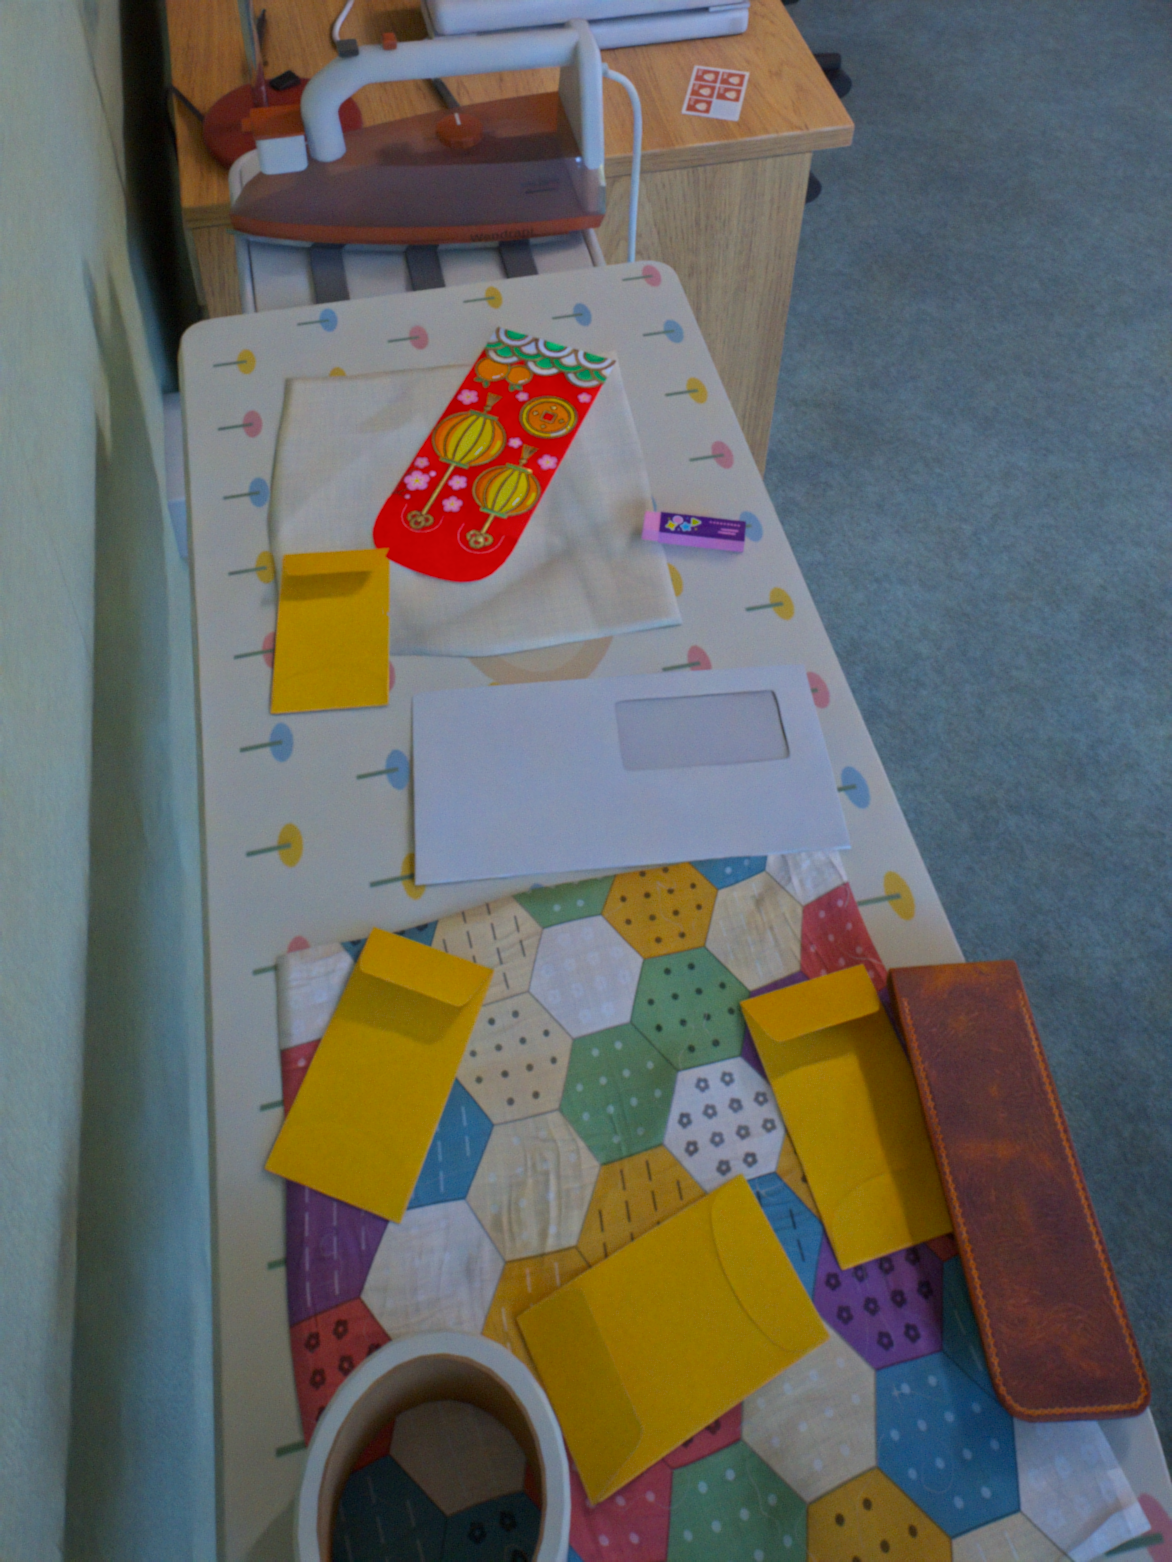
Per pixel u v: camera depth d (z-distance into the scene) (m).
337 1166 0.683
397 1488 0.610
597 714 0.845
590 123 1.120
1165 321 2.398
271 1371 0.636
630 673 0.866
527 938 0.756
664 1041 0.723
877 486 2.141
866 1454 0.620
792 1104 0.704
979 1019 0.714
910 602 1.999
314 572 0.896
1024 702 1.896
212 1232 0.679
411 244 1.150
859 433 2.214
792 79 1.564
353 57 1.079
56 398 0.920
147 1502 0.822
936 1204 0.679
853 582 2.020
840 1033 0.726
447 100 1.514
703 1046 0.723
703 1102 0.705
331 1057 0.715
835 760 0.830
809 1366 0.639
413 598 0.900
